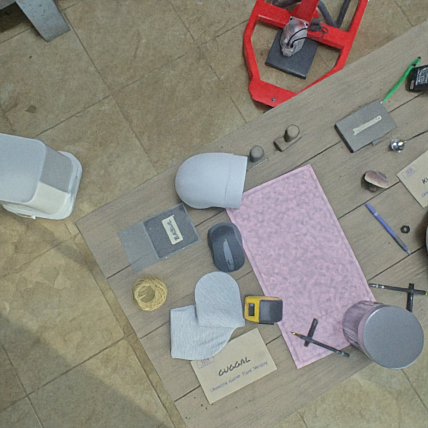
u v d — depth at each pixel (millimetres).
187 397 726
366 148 794
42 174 1270
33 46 1638
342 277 754
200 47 1639
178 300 750
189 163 687
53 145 1578
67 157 1469
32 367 1458
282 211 772
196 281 756
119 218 772
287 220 769
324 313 744
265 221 769
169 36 1646
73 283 1501
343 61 1542
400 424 1434
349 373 733
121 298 751
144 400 1443
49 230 1530
